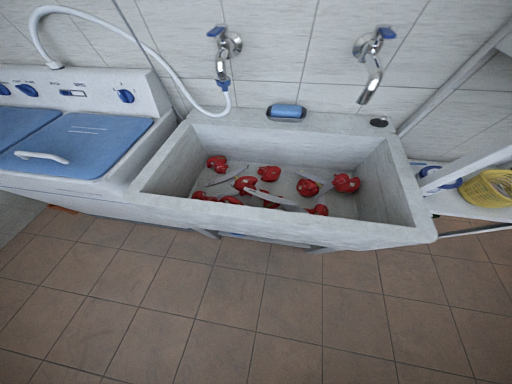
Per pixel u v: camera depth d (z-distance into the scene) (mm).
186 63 503
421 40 378
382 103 524
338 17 364
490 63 396
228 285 934
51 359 779
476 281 914
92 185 433
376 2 337
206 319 850
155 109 565
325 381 717
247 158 702
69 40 494
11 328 849
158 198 389
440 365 735
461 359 744
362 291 903
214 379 729
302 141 559
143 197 391
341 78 476
